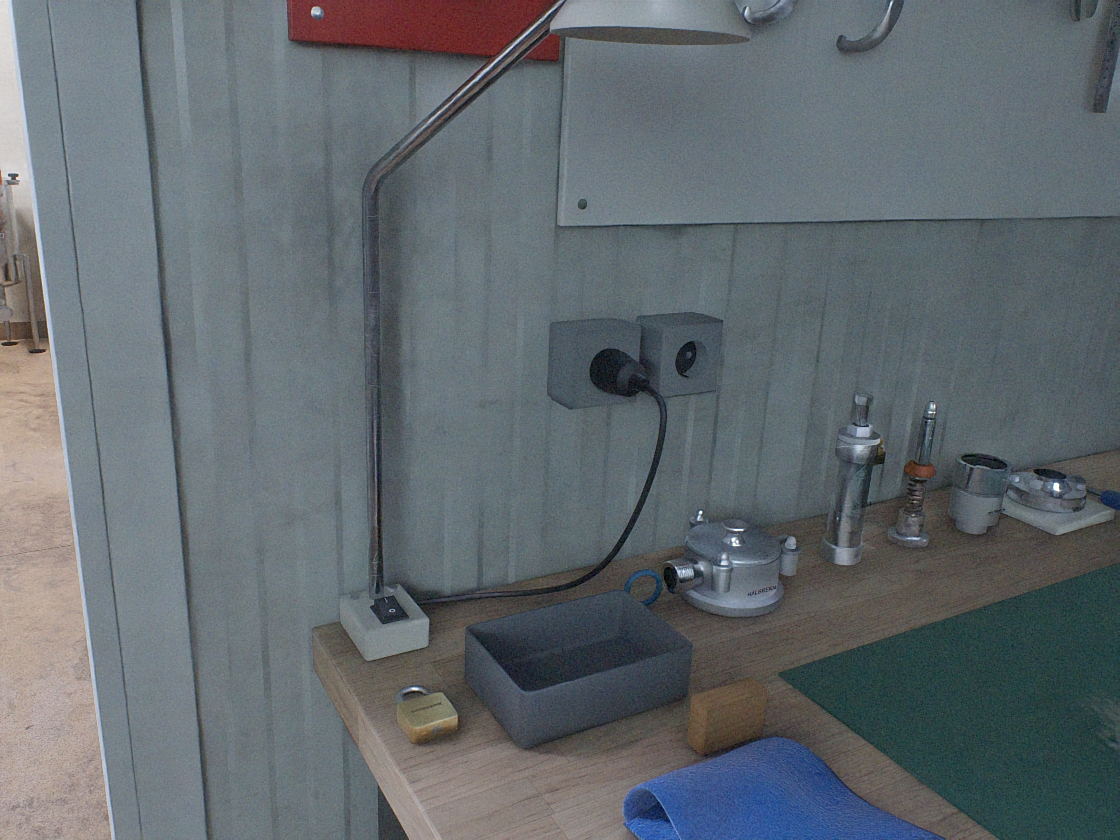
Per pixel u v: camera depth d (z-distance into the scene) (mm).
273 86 725
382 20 728
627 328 895
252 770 891
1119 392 1454
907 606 954
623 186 878
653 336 930
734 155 931
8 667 2328
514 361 904
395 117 777
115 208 688
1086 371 1394
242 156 729
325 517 851
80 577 806
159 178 705
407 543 902
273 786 909
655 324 925
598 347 882
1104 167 1232
